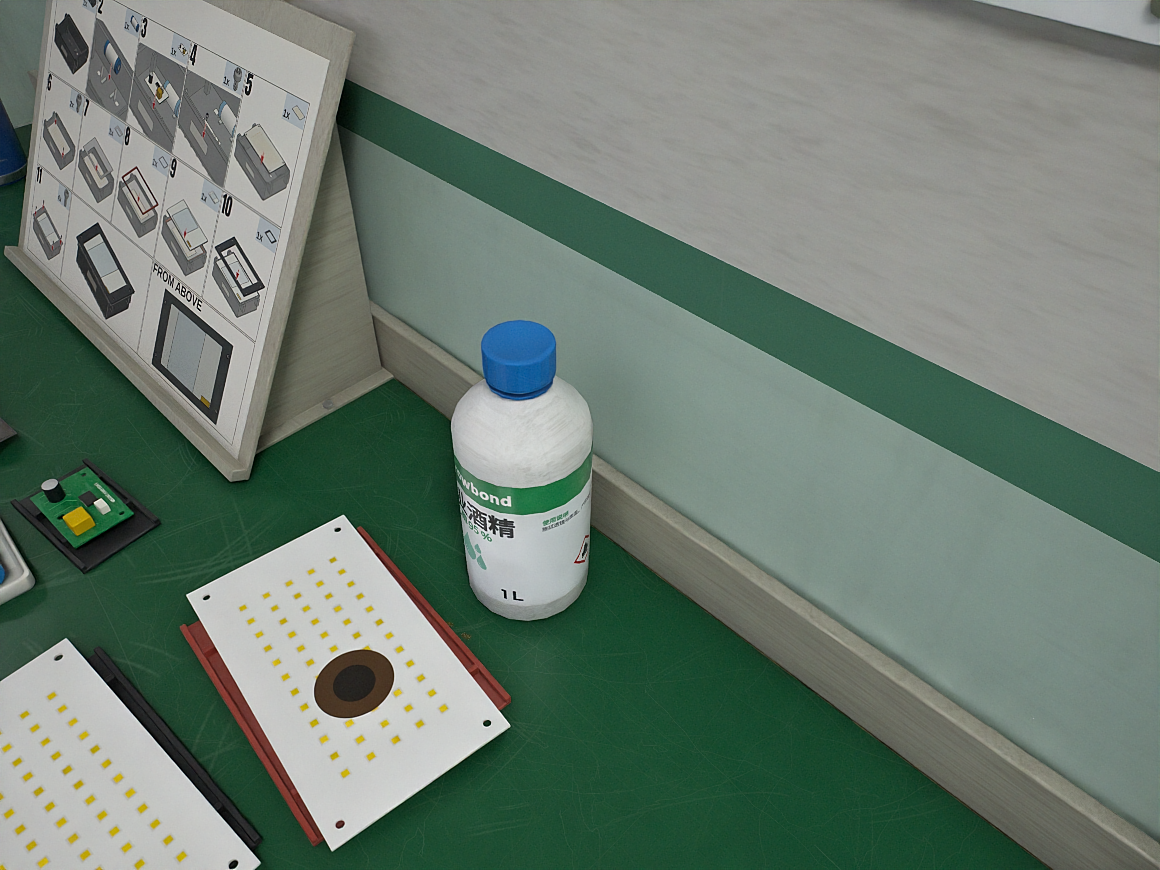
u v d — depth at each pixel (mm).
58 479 668
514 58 483
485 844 476
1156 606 368
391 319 728
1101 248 314
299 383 708
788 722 531
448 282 652
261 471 681
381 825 483
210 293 672
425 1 513
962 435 395
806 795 498
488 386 490
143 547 624
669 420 543
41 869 453
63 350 788
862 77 346
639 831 482
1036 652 426
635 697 542
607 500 610
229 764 507
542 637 573
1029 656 430
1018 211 328
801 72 364
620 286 513
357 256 687
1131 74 282
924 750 497
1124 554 366
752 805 494
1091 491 363
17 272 880
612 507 610
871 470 444
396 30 547
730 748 518
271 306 624
